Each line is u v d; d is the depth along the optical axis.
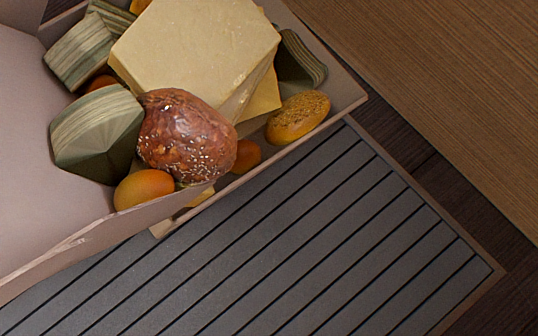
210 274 0.458
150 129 0.273
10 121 0.288
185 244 0.466
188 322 0.447
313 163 0.485
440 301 0.449
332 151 0.488
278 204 0.475
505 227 0.466
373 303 0.449
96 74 0.408
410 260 0.459
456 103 0.438
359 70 0.504
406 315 0.446
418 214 0.470
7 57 0.352
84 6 0.451
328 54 0.433
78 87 0.390
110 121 0.269
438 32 0.411
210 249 0.464
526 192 0.434
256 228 0.469
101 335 0.445
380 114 0.498
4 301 0.151
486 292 0.450
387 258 0.460
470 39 0.393
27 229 0.228
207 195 0.371
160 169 0.299
